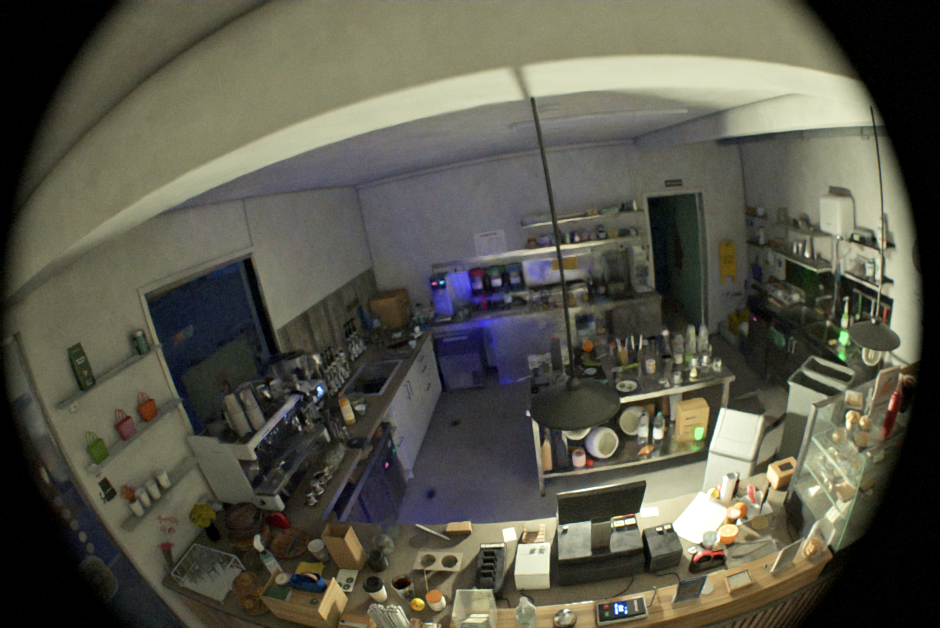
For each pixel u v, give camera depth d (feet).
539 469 10.120
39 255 2.155
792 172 10.764
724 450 7.250
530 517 9.743
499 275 16.804
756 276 15.163
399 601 4.842
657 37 1.280
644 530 4.839
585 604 3.763
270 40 1.481
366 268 17.793
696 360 8.905
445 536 6.028
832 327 9.266
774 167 11.951
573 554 4.695
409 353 14.383
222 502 7.344
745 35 1.179
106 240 2.657
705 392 12.987
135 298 5.996
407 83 1.495
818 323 9.663
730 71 1.453
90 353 4.765
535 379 10.783
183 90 1.595
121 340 5.542
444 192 17.079
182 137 1.677
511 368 16.928
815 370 7.967
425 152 10.709
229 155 1.734
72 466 3.932
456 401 16.668
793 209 11.295
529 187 16.534
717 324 17.003
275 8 1.424
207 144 1.674
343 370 12.788
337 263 15.064
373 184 17.225
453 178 16.847
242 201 9.701
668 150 15.102
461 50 1.425
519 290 16.837
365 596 4.969
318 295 13.378
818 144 8.671
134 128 1.691
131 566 4.533
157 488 5.382
